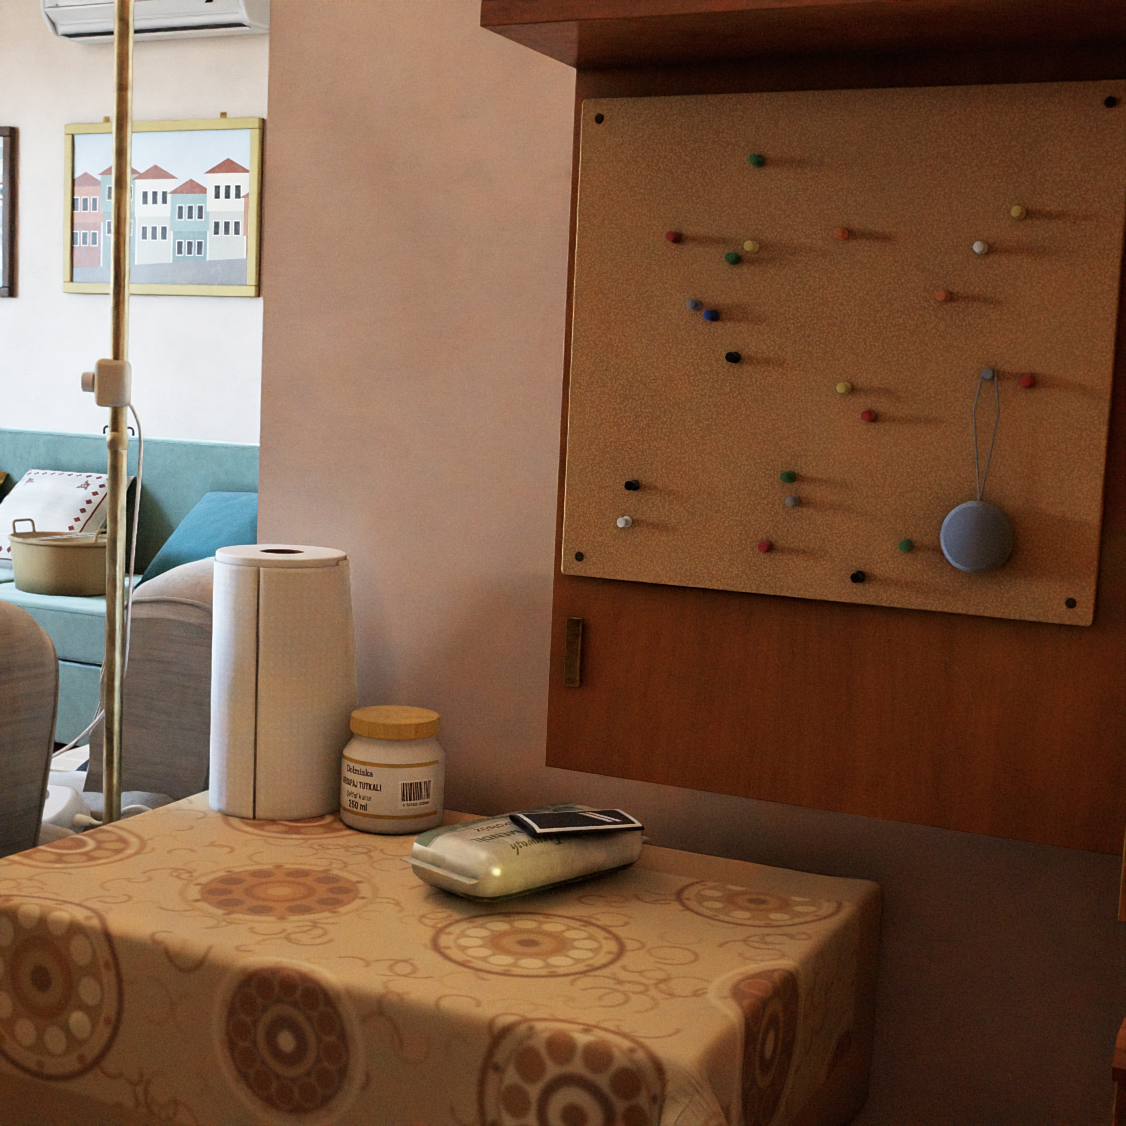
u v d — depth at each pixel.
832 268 1.250
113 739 1.729
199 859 1.377
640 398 1.327
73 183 5.558
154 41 5.386
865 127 1.231
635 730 1.365
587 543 1.358
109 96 5.484
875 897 1.367
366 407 1.617
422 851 1.297
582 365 1.347
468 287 1.557
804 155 1.253
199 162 5.325
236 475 5.074
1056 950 1.365
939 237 1.213
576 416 1.353
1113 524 1.187
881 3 1.073
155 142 5.395
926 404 1.227
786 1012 1.161
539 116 1.511
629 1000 1.104
